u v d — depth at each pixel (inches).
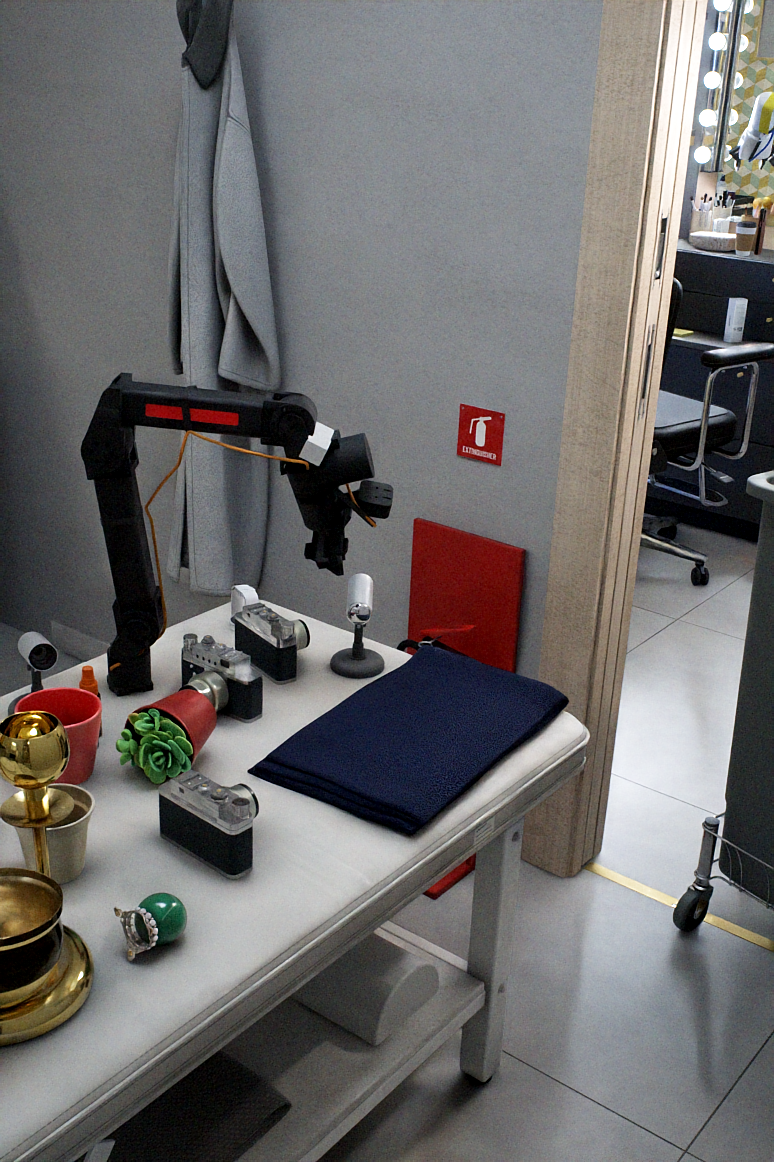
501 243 89.05
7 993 46.38
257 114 98.77
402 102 90.65
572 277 86.50
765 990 90.28
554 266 87.08
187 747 63.93
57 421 124.18
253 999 53.58
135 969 52.38
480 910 76.06
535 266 87.96
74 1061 47.82
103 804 63.20
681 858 104.62
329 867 59.55
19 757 47.16
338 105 94.00
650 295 85.28
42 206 116.68
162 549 120.15
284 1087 68.80
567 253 86.22
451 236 91.34
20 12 111.28
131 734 65.04
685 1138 77.64
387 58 90.37
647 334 86.46
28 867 57.08
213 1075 67.77
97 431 67.18
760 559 85.20
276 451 107.68
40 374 123.71
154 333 112.54
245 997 53.07
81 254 115.35
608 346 85.72
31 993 47.28
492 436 93.95
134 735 66.00
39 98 112.90
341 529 71.05
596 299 85.27
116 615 71.83
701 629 146.44
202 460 103.56
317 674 77.08
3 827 61.02
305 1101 67.97
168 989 51.59
